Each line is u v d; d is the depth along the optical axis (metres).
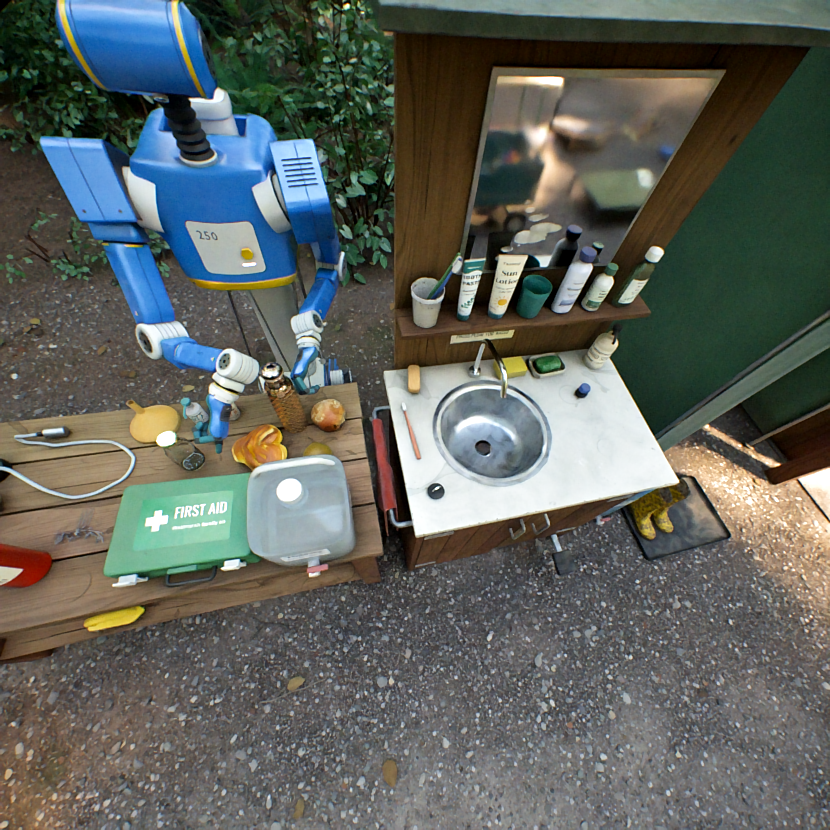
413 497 0.941
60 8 0.581
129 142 2.508
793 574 1.837
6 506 0.896
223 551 0.804
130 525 0.812
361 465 1.034
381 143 2.751
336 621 1.541
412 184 0.665
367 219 2.519
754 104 0.684
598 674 1.539
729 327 1.252
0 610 0.796
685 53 0.592
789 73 0.654
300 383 1.006
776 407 2.034
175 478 0.965
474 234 0.773
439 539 1.128
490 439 1.193
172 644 1.452
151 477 0.960
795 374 1.926
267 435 1.000
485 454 1.162
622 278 0.996
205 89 0.672
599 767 1.392
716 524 1.919
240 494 0.869
